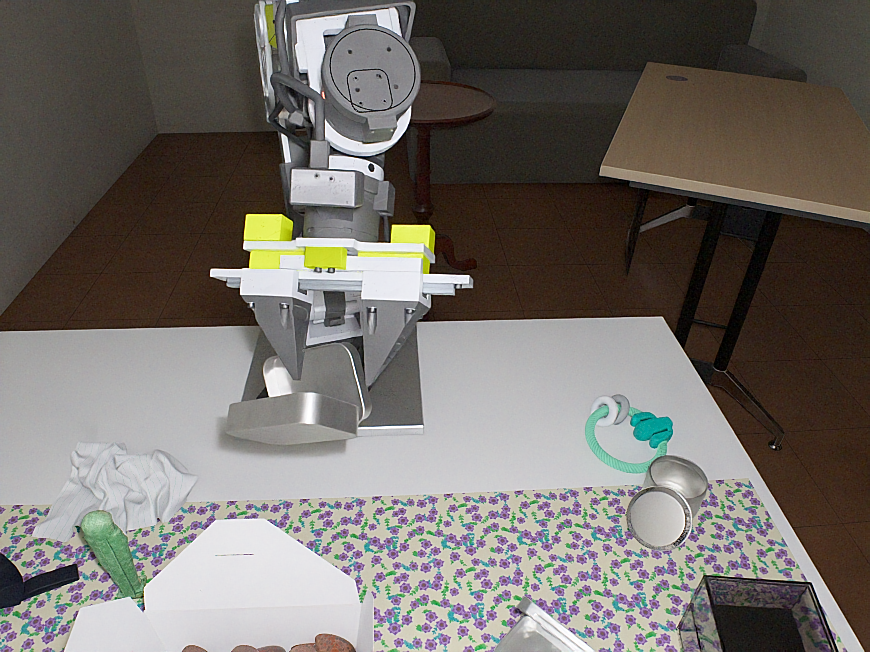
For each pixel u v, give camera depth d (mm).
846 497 1610
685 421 814
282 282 459
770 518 687
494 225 2863
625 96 3145
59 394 831
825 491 1627
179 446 761
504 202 3069
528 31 3386
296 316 468
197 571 509
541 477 734
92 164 2959
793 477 1667
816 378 2013
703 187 1398
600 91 3207
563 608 598
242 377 870
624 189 3238
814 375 2025
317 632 546
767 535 668
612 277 2509
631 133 1657
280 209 2960
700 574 629
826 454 1737
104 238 2702
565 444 778
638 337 964
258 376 847
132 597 592
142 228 2783
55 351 907
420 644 567
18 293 2334
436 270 2525
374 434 779
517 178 3212
